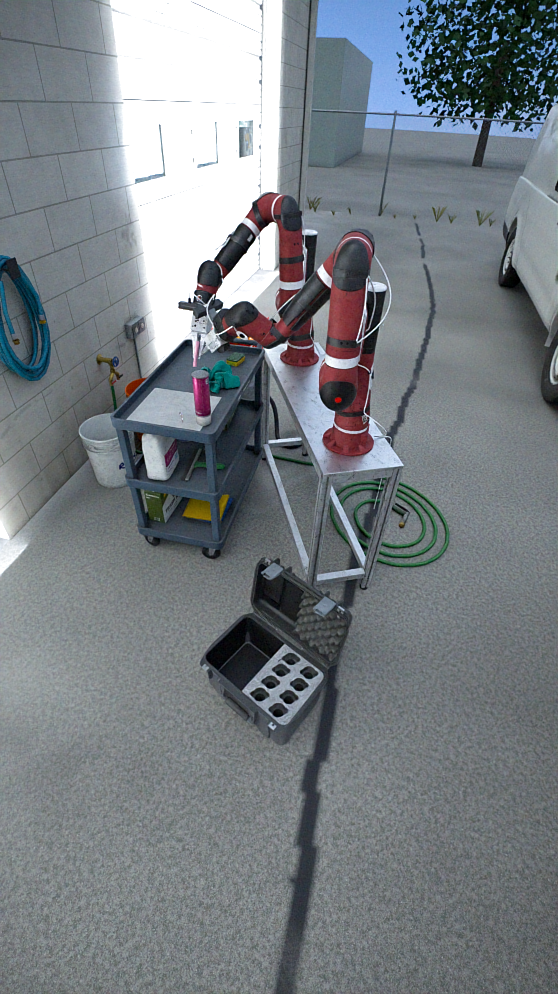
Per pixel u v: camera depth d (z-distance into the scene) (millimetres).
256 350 2388
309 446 1813
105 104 2441
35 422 2437
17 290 2135
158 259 3761
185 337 4545
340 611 1569
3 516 2344
